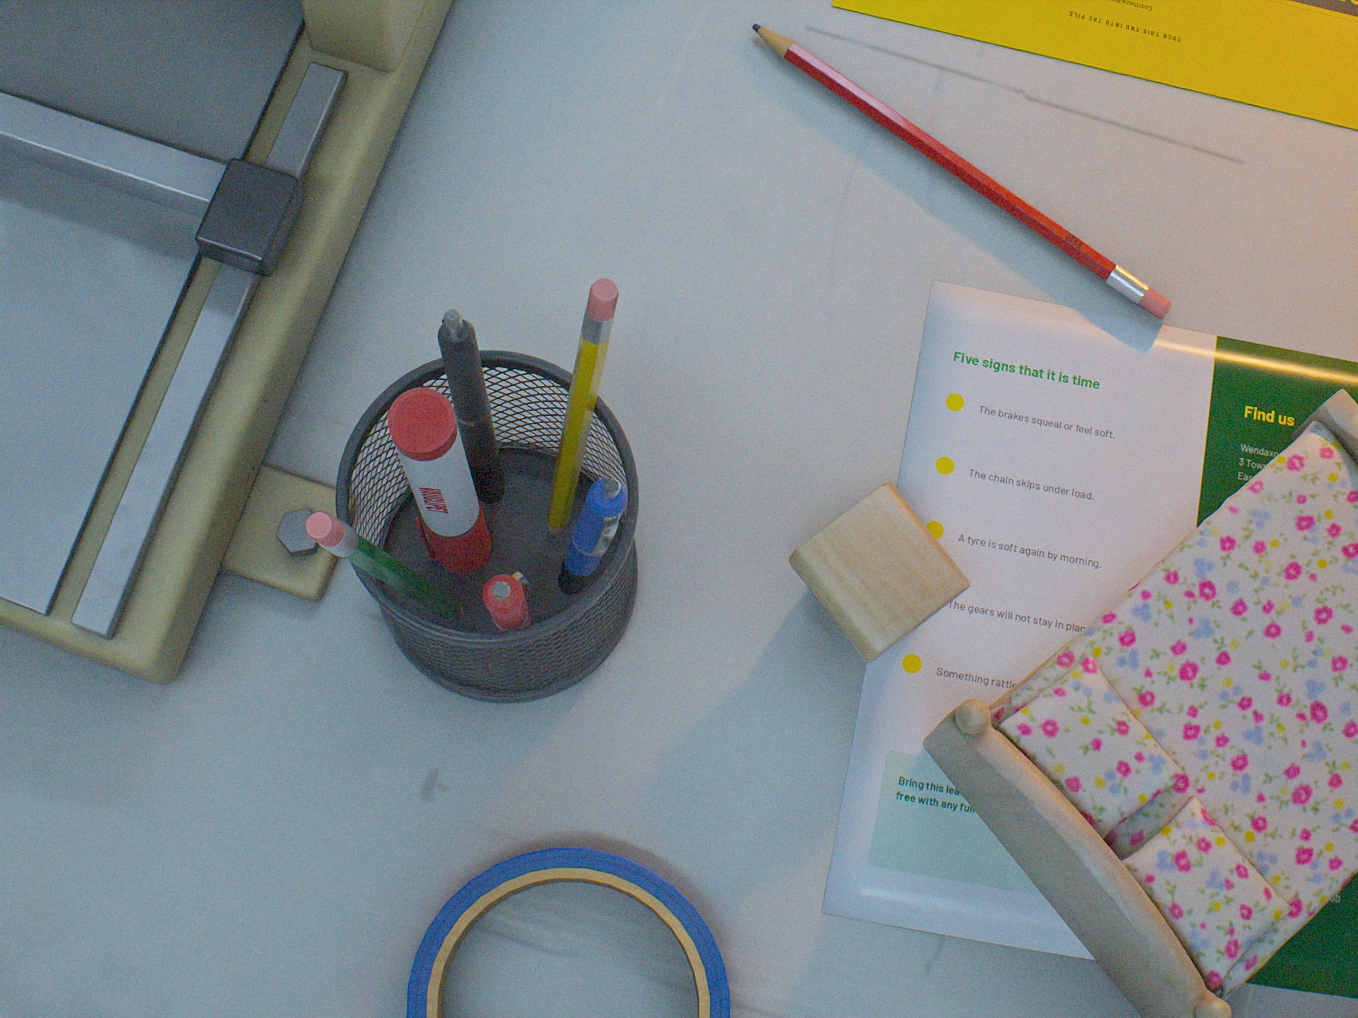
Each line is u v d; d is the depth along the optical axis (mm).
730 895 576
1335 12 720
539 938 567
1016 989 568
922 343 656
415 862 575
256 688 594
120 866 568
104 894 564
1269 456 645
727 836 584
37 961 553
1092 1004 567
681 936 553
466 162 675
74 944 556
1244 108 701
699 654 608
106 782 578
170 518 574
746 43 701
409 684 598
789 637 611
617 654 606
